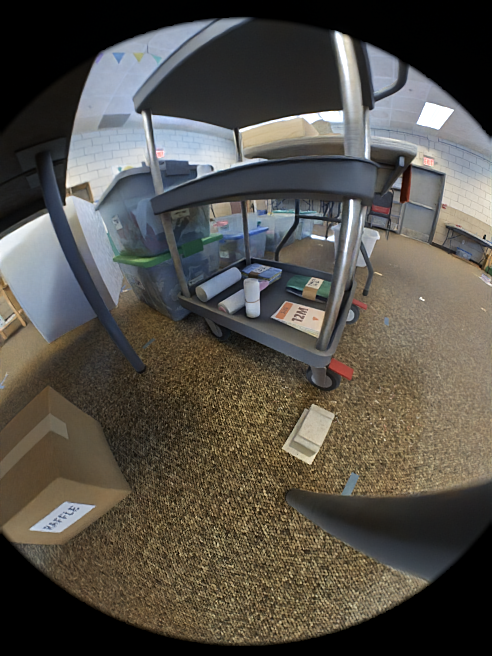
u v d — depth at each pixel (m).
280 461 0.322
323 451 0.323
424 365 0.432
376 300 0.767
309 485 0.270
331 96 0.159
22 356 0.679
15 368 0.583
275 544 0.181
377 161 0.396
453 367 0.385
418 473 0.208
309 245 1.617
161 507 0.242
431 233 2.571
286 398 0.445
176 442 0.369
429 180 1.815
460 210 1.581
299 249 1.499
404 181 0.417
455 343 0.463
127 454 0.334
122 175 0.310
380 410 0.366
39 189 0.198
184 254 0.599
